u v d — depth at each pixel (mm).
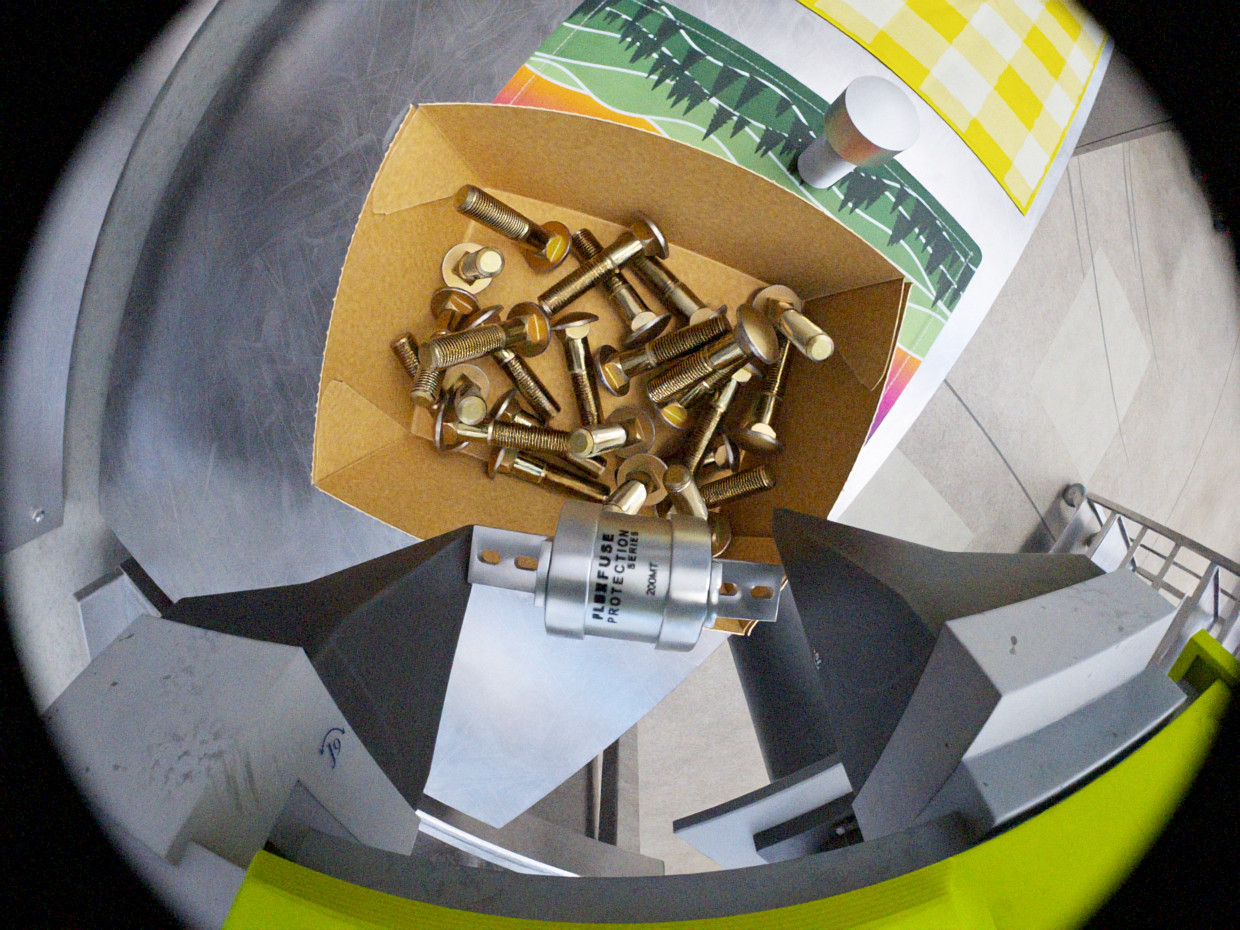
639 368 174
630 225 174
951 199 169
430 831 302
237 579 228
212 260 172
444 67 152
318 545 220
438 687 70
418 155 123
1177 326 976
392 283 148
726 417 201
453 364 139
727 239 160
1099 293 974
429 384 151
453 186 150
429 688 66
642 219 153
